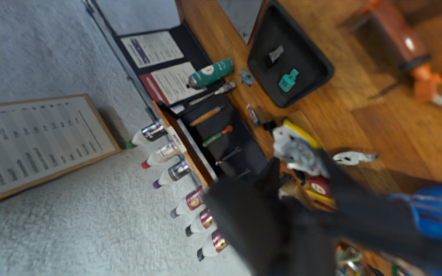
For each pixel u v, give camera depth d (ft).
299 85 0.794
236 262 1.687
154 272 1.272
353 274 1.676
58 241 1.027
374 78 0.485
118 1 2.117
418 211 0.452
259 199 0.189
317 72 0.655
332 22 0.500
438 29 0.321
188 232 1.157
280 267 0.218
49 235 1.011
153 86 1.572
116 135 1.531
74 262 1.032
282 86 0.877
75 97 1.360
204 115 1.499
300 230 0.248
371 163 0.674
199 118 1.494
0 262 0.842
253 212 0.173
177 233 1.509
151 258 1.300
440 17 0.310
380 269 1.101
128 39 1.613
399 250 0.176
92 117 1.381
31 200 1.024
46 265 0.946
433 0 0.306
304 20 0.580
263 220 0.178
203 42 1.743
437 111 0.395
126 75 1.659
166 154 1.160
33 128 1.096
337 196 0.225
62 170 1.104
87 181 1.251
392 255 0.176
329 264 0.211
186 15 1.728
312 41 0.551
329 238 0.237
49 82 1.353
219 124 1.665
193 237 1.587
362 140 0.651
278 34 0.724
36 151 1.057
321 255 0.210
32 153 1.039
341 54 0.533
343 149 0.778
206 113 1.519
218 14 1.108
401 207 0.166
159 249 1.360
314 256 0.210
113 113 1.607
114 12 2.036
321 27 0.540
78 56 1.583
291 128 0.446
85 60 1.611
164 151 1.154
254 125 1.819
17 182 0.941
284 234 0.256
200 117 1.499
